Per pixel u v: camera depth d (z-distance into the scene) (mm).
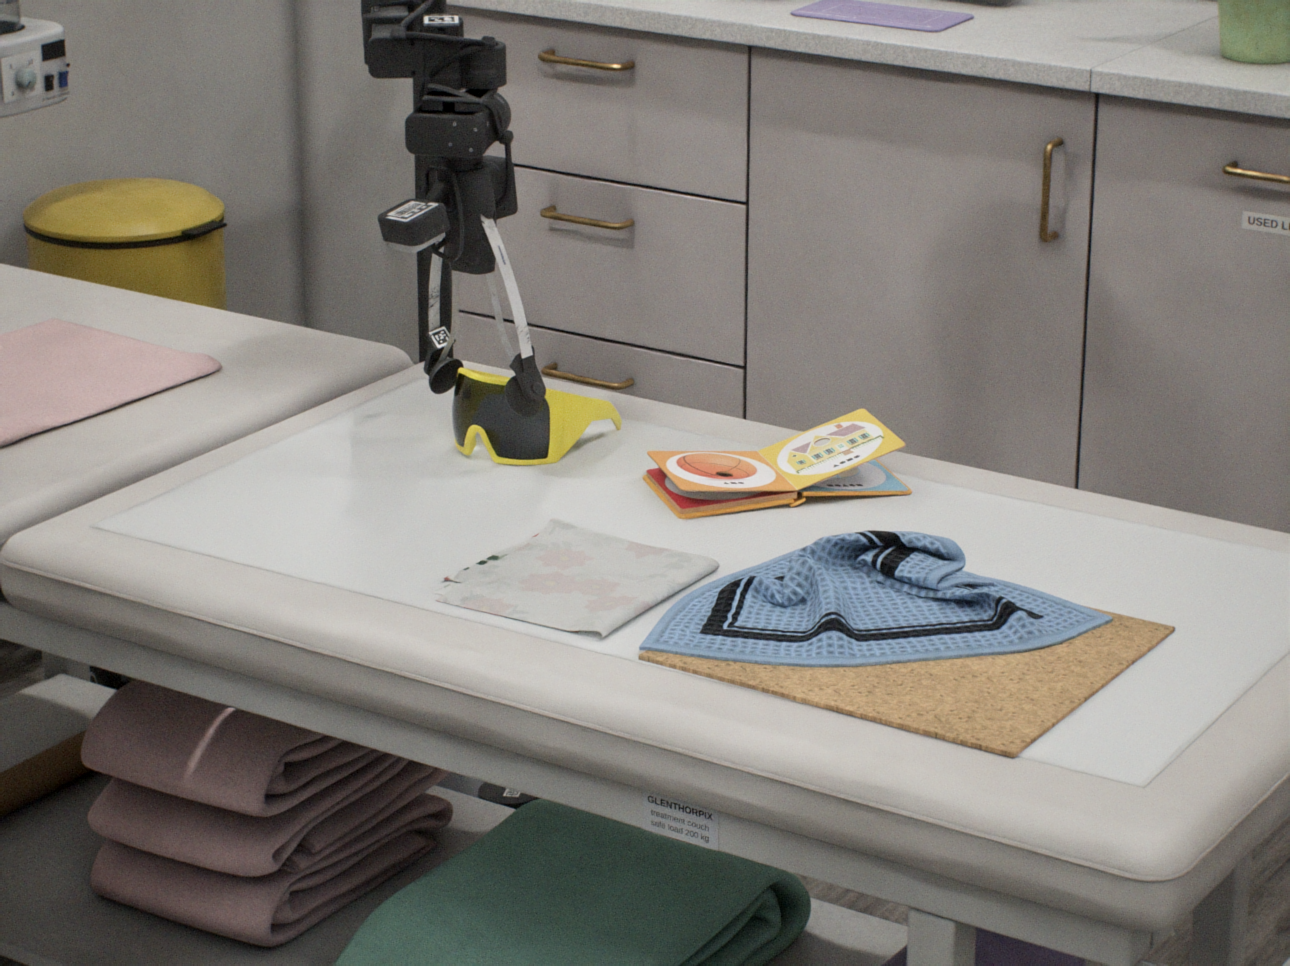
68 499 2810
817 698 2358
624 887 2896
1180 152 3737
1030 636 2454
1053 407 3936
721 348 4196
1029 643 2449
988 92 3858
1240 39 3765
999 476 2842
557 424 2858
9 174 4557
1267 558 2647
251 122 5002
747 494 2760
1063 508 2762
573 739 2384
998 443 3996
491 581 2582
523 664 2430
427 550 2661
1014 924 2241
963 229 3934
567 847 2954
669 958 2775
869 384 4080
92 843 3156
